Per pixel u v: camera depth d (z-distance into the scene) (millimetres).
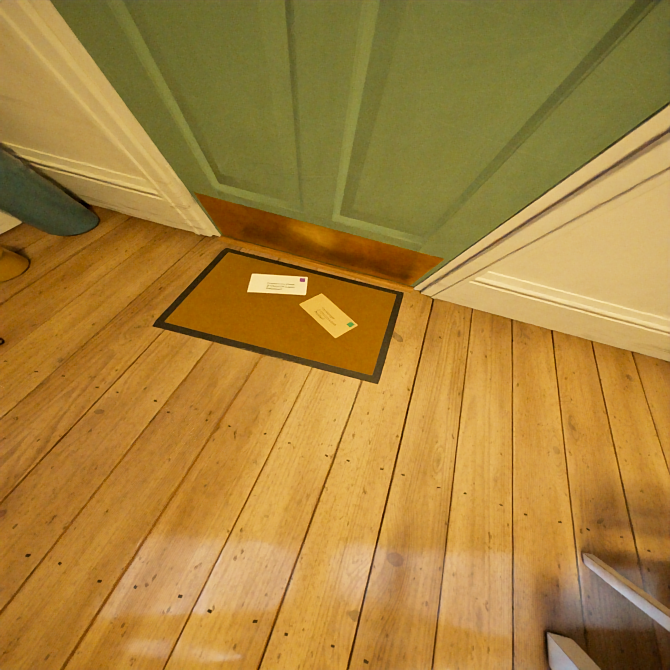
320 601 350
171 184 494
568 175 271
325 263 689
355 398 513
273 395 490
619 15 164
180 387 477
